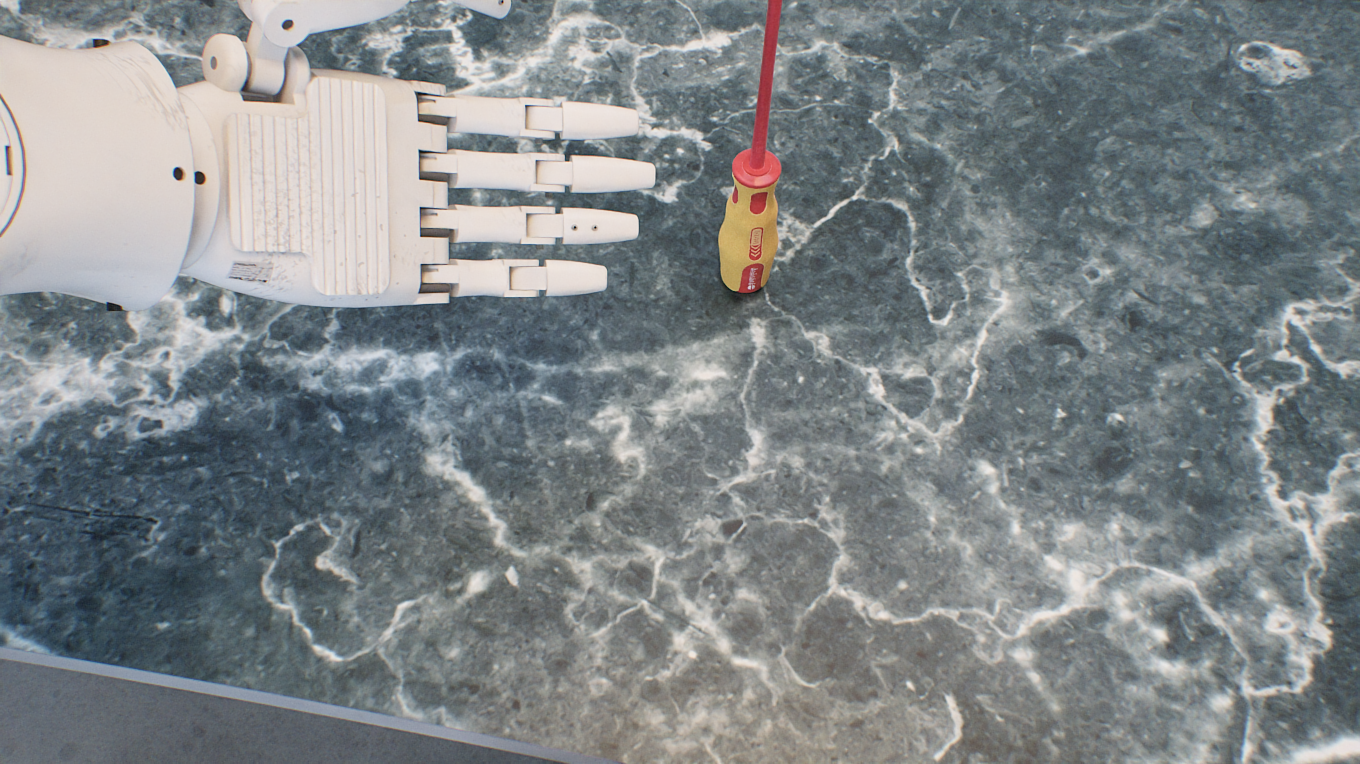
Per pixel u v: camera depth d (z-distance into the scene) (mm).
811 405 627
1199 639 573
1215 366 644
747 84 732
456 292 480
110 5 748
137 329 640
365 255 438
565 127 492
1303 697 562
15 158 328
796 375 636
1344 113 728
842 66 741
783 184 697
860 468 610
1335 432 627
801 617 572
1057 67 743
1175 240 683
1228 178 704
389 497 597
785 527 594
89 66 356
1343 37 757
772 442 616
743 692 555
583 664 559
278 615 568
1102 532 597
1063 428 624
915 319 654
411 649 561
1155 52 750
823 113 723
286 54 420
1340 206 696
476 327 645
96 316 643
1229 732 553
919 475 609
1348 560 594
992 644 569
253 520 590
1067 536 595
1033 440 620
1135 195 697
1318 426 628
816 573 583
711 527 593
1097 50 750
